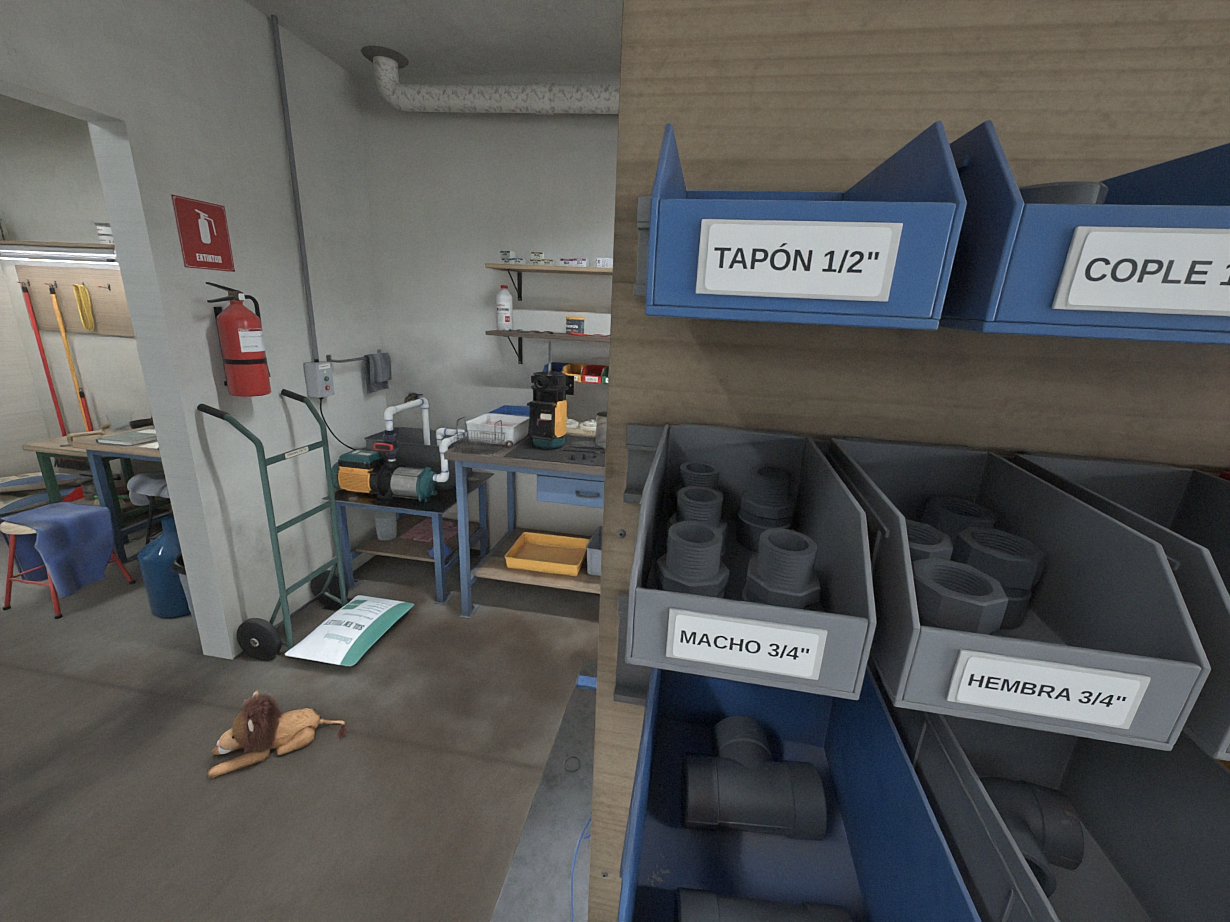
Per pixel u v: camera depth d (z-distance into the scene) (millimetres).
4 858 1366
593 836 503
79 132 2888
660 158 184
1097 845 344
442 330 2826
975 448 346
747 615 209
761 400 362
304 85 2231
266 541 2245
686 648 216
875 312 171
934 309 168
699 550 225
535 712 1930
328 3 1913
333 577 2467
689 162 330
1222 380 311
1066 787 375
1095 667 189
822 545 279
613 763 474
